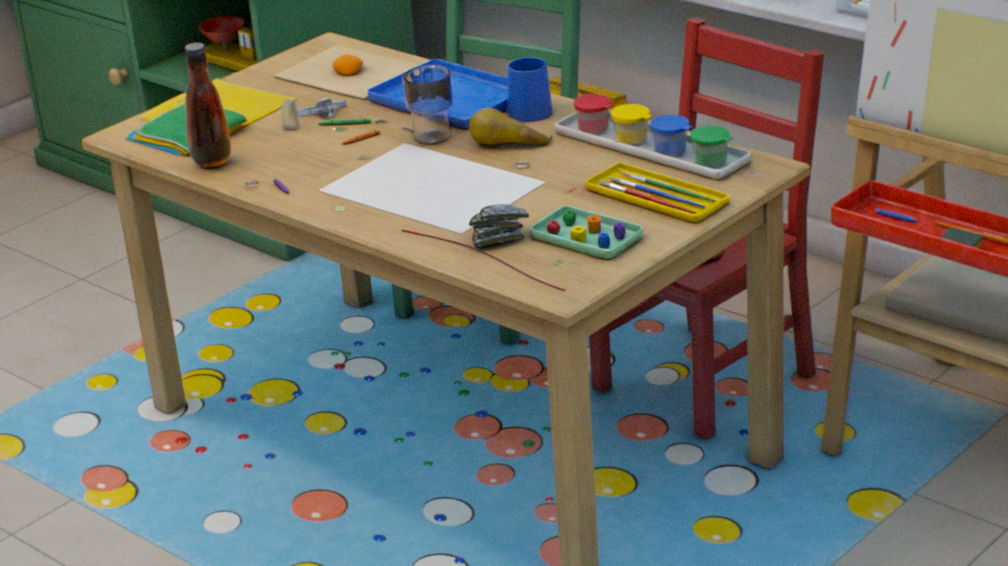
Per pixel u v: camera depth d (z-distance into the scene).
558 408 2.890
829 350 3.702
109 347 3.909
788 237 3.450
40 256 4.290
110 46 4.336
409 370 3.745
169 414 3.665
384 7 4.206
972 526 3.183
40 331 3.988
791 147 3.996
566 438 2.905
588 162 3.191
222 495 3.414
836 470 3.349
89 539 3.327
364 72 3.588
